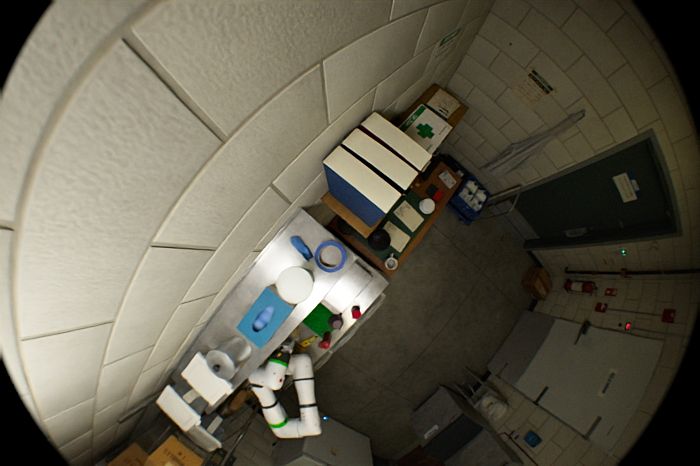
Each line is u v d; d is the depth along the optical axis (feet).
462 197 6.642
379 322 6.987
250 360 2.212
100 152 0.327
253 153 1.061
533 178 4.649
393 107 2.505
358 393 6.523
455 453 3.505
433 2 1.013
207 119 0.657
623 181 2.030
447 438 3.874
